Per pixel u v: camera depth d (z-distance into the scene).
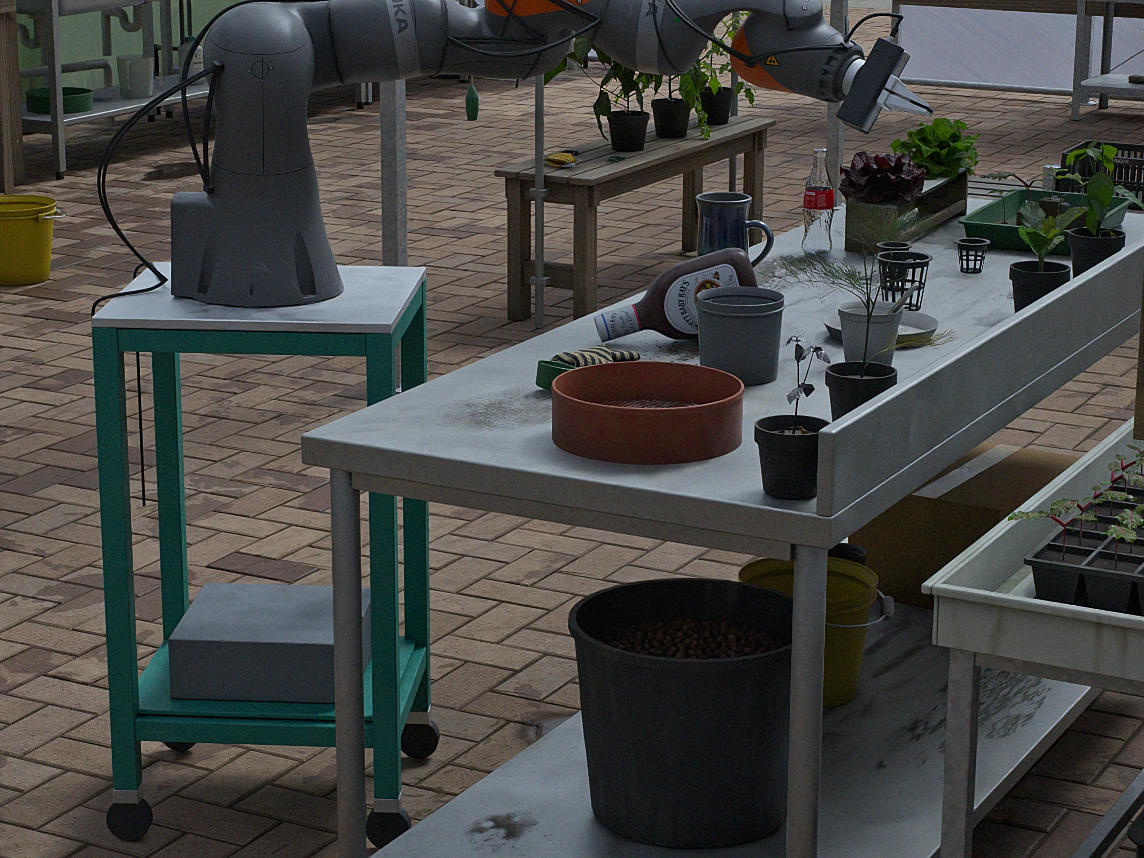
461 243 8.728
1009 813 4.200
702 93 8.290
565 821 3.581
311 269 3.943
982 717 3.954
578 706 4.648
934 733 3.897
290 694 4.052
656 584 3.696
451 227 8.995
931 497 4.389
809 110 11.717
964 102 11.973
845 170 4.351
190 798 4.256
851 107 3.786
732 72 8.484
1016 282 3.840
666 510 3.008
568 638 4.992
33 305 7.789
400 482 3.210
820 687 3.008
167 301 3.948
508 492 3.107
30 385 6.859
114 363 3.860
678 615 3.712
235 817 4.174
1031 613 2.859
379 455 3.185
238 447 6.281
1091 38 11.846
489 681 4.767
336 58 3.934
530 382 3.491
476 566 5.412
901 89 3.764
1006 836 4.118
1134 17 11.679
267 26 3.837
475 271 8.298
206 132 3.873
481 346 7.309
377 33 3.876
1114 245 4.073
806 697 3.004
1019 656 2.878
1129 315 3.900
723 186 9.806
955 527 4.375
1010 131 11.137
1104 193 4.056
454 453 3.154
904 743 3.858
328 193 9.627
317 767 4.375
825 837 3.533
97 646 4.944
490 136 10.950
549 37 3.920
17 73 9.680
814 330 3.794
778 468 2.959
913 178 4.300
